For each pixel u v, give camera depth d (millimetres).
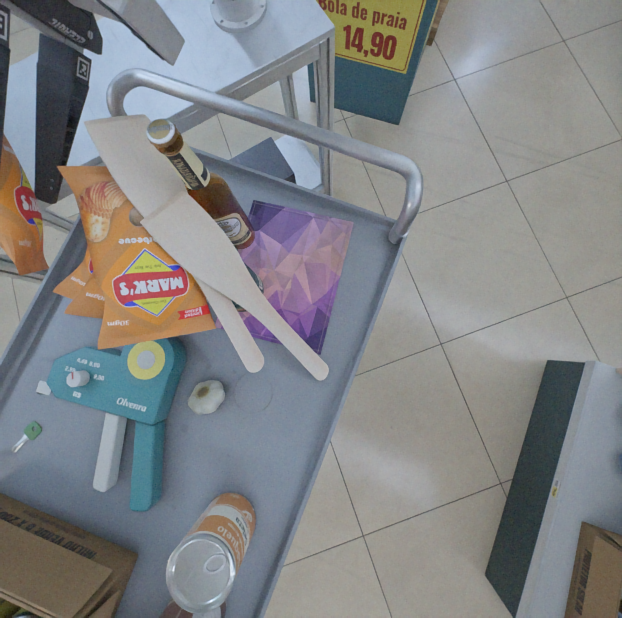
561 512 915
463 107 1431
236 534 337
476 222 1339
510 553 1046
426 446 1201
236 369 431
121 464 417
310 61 675
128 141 270
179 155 251
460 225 1340
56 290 359
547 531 918
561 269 1291
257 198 472
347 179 1397
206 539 315
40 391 404
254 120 402
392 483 1185
